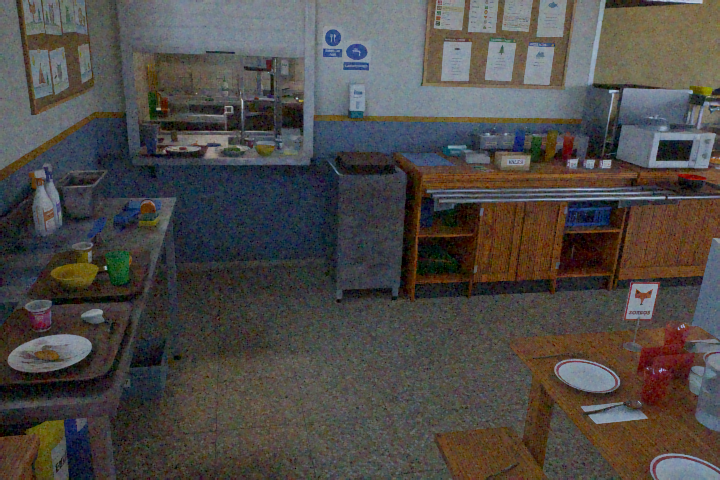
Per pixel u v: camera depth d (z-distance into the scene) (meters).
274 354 3.381
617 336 2.134
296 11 4.006
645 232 4.319
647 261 4.405
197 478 2.428
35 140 2.768
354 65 4.228
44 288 1.925
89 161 3.802
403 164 4.219
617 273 4.398
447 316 3.931
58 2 3.160
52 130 3.036
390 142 4.466
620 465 1.505
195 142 4.567
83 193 2.612
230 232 4.443
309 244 4.598
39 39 2.824
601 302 4.246
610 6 5.890
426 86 4.383
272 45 4.045
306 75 4.137
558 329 3.818
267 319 3.787
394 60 4.276
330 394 3.029
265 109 8.102
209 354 3.353
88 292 1.910
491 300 4.201
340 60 4.201
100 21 3.824
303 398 2.986
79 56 3.565
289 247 4.574
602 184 4.132
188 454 2.562
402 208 3.920
